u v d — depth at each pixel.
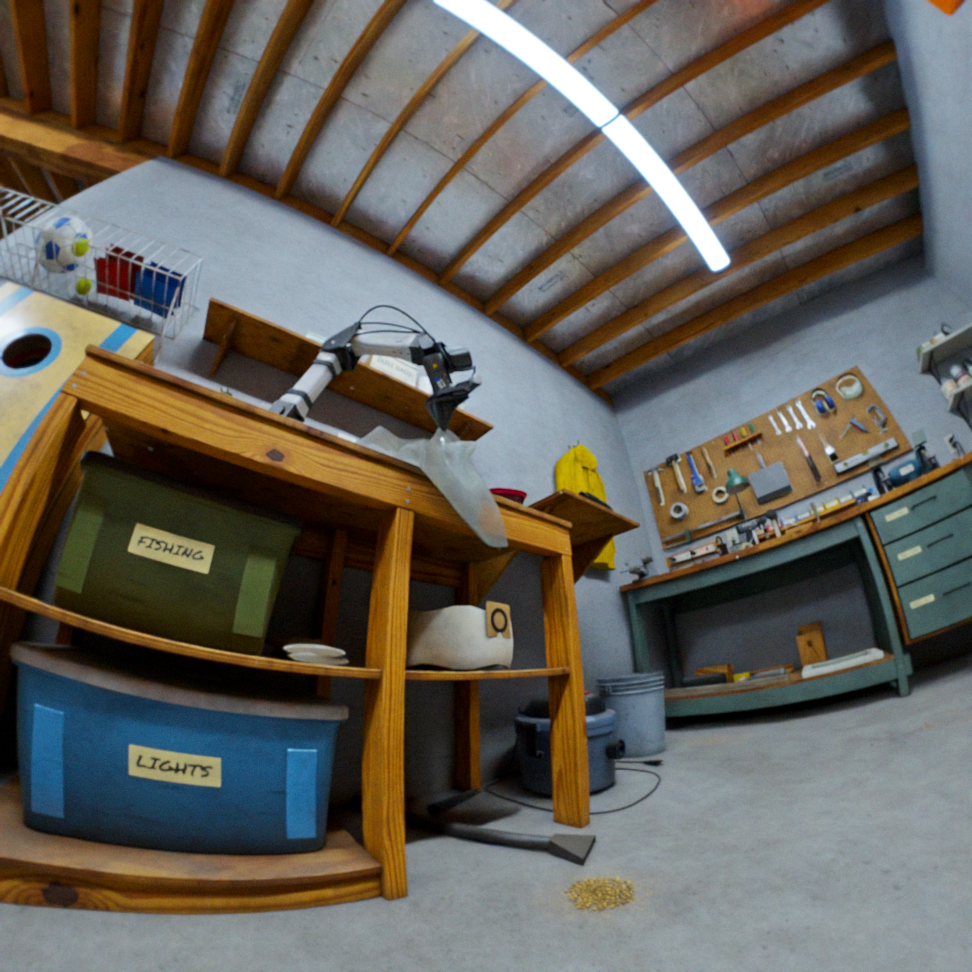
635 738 1.183
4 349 0.371
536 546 0.906
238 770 0.362
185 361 0.926
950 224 0.676
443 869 0.439
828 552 1.563
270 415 0.567
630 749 1.170
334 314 1.461
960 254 0.736
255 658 0.420
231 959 0.118
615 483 2.599
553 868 0.433
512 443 1.930
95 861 0.133
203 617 0.450
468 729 0.994
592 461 2.173
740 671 1.761
